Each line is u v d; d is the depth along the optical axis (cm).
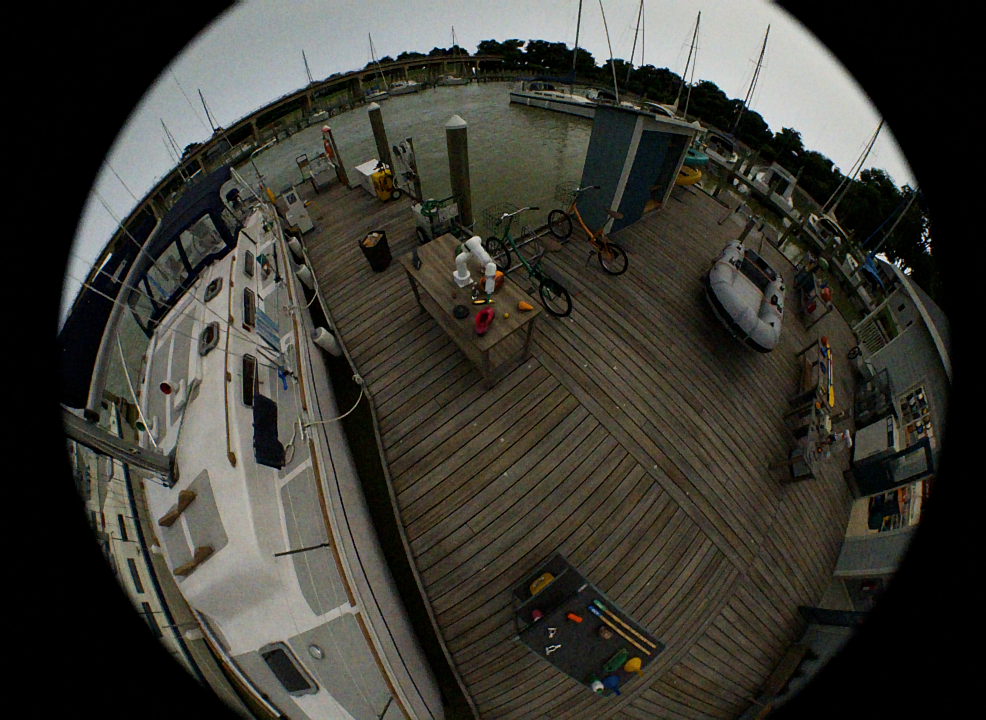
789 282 407.6
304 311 284.2
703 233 444.3
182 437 115.6
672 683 89.8
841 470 180.4
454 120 246.8
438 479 219.2
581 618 93.6
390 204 442.7
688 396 261.1
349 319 302.6
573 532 198.5
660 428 243.8
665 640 127.5
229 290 196.6
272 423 140.6
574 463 228.8
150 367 136.9
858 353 261.5
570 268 350.6
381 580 161.4
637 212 399.3
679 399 259.5
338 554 130.7
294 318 230.9
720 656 94.1
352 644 91.2
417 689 89.2
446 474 221.8
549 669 124.4
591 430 244.1
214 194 204.0
